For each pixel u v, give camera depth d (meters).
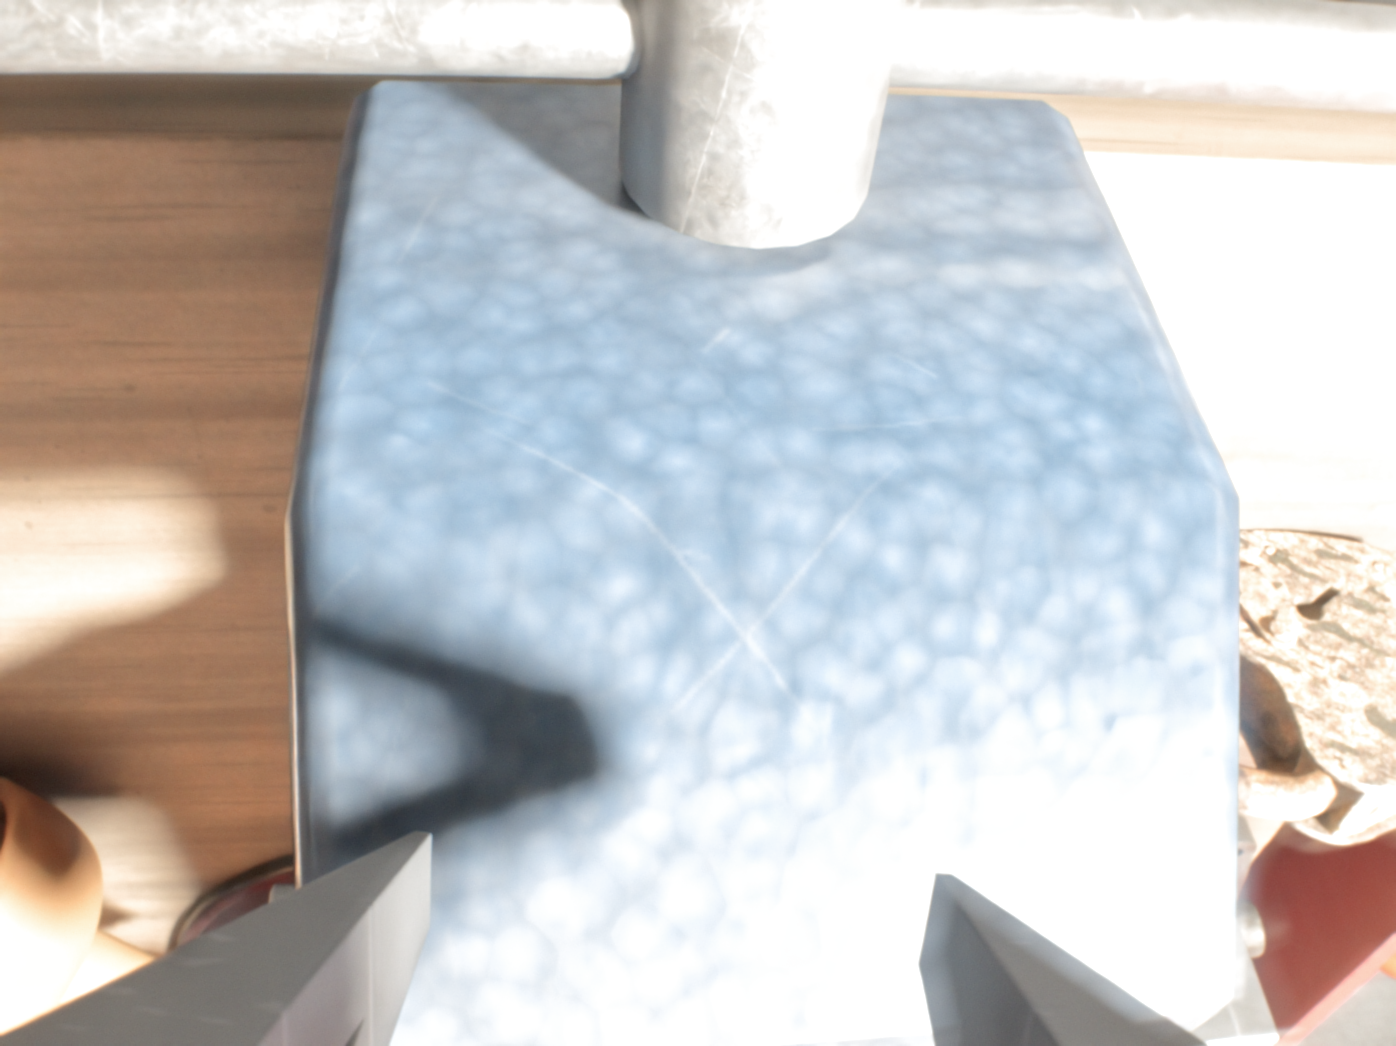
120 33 0.146
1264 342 0.314
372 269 0.162
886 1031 0.148
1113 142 0.273
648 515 0.143
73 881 0.371
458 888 0.141
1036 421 0.156
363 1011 0.102
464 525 0.140
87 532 0.321
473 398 0.150
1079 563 0.150
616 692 0.143
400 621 0.140
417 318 0.157
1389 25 0.166
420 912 0.116
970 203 0.182
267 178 0.253
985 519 0.148
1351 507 0.365
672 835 0.144
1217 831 0.154
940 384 0.159
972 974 0.107
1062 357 0.164
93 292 0.269
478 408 0.149
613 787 0.143
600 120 0.186
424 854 0.115
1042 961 0.102
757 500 0.145
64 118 0.245
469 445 0.145
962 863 0.149
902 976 0.148
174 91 0.254
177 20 0.146
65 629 0.348
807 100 0.152
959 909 0.111
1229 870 0.155
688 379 0.155
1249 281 0.299
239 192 0.255
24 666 0.358
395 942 0.109
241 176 0.252
